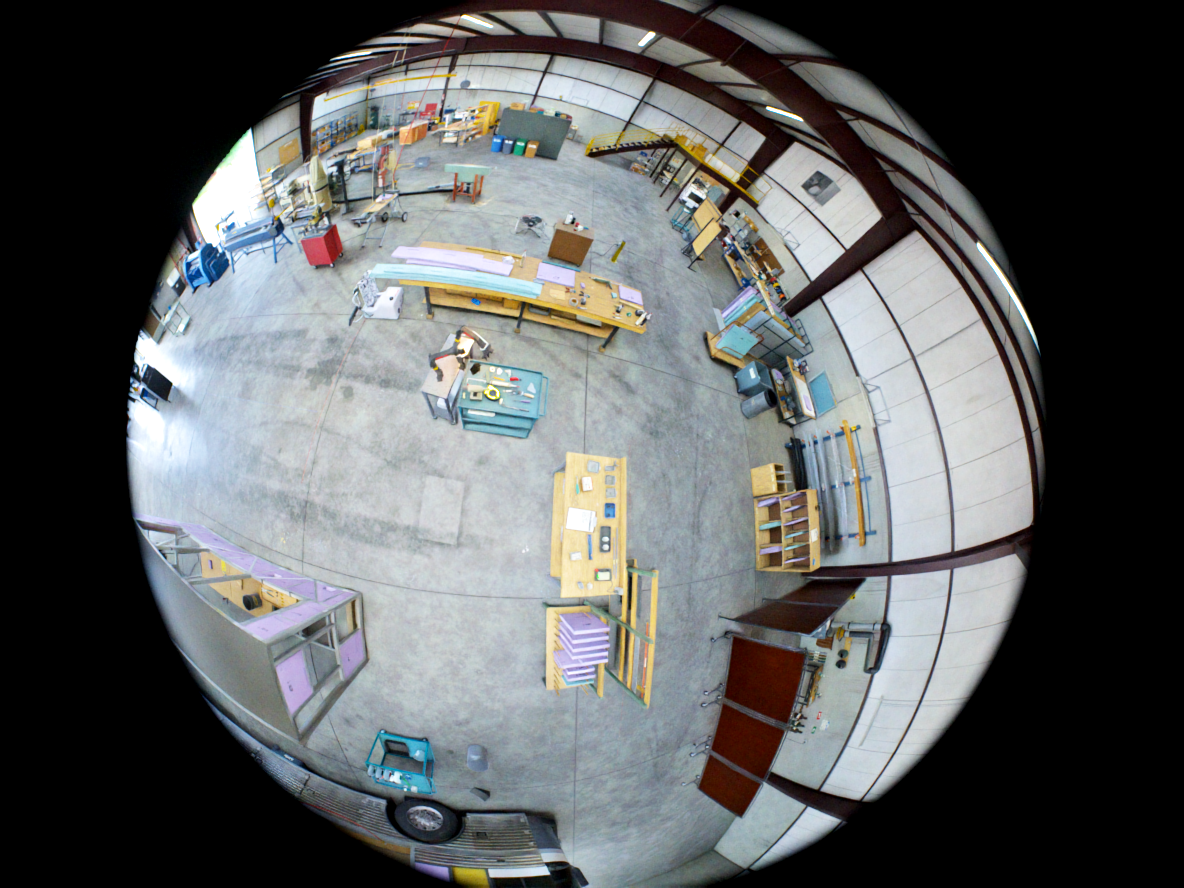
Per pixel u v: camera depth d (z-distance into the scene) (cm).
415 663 217.0
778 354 626.4
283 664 55.8
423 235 388.2
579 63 396.8
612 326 437.5
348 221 326.1
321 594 163.2
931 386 250.3
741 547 445.8
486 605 277.6
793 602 365.5
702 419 493.5
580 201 613.3
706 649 359.1
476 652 252.2
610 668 274.8
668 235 724.7
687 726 297.1
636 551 368.6
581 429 392.2
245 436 182.4
